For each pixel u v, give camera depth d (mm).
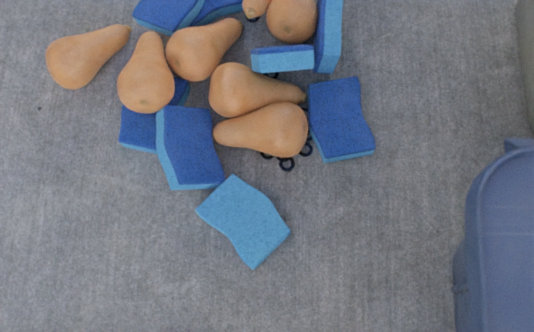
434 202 633
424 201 634
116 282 618
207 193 644
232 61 691
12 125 676
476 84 673
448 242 620
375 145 655
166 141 594
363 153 636
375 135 658
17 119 678
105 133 669
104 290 616
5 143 670
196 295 612
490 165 420
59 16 718
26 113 680
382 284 609
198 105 676
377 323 597
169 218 637
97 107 679
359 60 687
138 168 655
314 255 620
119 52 700
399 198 636
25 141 670
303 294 609
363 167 647
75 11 720
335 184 643
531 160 424
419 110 665
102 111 678
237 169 651
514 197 416
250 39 699
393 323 597
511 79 674
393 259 616
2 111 682
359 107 640
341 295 607
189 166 601
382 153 652
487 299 396
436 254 616
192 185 605
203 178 607
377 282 610
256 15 641
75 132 671
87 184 652
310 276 614
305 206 636
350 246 622
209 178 613
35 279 622
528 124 656
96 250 629
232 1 684
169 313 607
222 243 627
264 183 646
